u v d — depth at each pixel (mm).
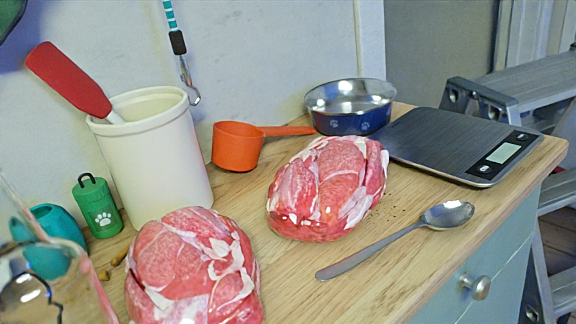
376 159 566
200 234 472
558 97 976
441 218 514
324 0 797
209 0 644
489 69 1745
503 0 1509
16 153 533
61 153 568
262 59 741
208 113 700
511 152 584
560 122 1300
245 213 588
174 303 393
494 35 1672
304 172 541
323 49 831
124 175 530
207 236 466
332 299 439
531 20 1471
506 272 691
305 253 503
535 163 591
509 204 536
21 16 450
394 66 2081
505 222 616
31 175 551
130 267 464
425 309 514
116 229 580
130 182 533
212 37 665
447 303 556
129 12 573
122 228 600
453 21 1768
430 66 1937
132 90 592
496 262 642
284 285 465
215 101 702
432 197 559
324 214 493
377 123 720
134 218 570
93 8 543
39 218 494
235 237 473
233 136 632
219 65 688
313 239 505
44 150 553
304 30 785
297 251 508
